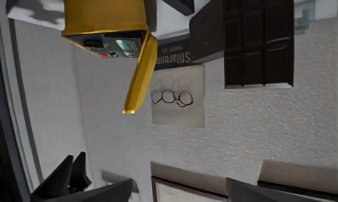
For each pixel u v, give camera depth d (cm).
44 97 80.2
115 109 81.7
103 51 33.7
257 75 15.0
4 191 237.9
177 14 32.1
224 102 52.7
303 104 41.1
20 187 77.6
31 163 74.6
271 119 46.0
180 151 65.2
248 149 51.0
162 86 54.2
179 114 52.6
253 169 51.1
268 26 13.4
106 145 91.5
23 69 71.1
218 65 51.6
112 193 10.2
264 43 14.1
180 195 68.1
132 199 85.2
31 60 74.0
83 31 22.4
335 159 39.0
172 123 54.3
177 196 69.1
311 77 39.2
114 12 22.8
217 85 52.9
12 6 23.2
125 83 74.9
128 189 12.5
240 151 52.5
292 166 44.9
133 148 79.7
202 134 58.8
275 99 44.6
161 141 69.5
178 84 50.9
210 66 53.1
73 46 93.2
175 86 51.6
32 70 74.6
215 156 57.6
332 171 39.7
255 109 48.0
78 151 98.6
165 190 72.2
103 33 23.1
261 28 14.0
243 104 49.6
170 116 54.2
